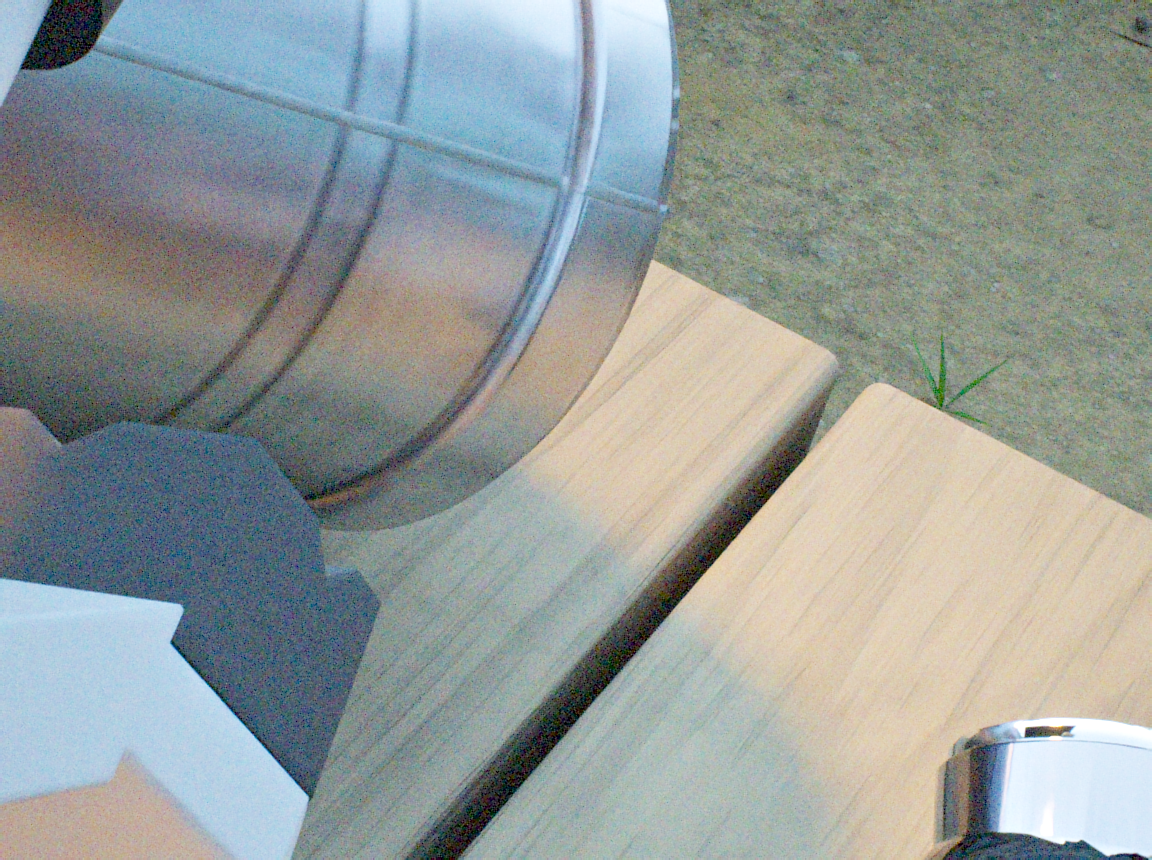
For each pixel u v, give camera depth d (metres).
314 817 0.304
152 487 0.115
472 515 0.350
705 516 0.364
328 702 0.122
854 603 0.356
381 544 0.341
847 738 0.336
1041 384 1.815
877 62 2.105
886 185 1.967
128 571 0.113
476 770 0.318
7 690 0.099
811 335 1.797
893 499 0.375
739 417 0.380
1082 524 0.381
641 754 0.325
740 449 0.374
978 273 1.904
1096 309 1.906
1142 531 0.383
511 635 0.334
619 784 0.320
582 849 0.311
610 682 0.337
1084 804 0.260
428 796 0.311
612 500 0.359
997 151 2.043
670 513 0.360
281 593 0.118
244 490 0.114
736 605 0.350
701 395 0.382
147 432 0.117
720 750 0.329
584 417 0.371
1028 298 1.897
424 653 0.328
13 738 0.100
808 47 2.096
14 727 0.100
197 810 0.113
